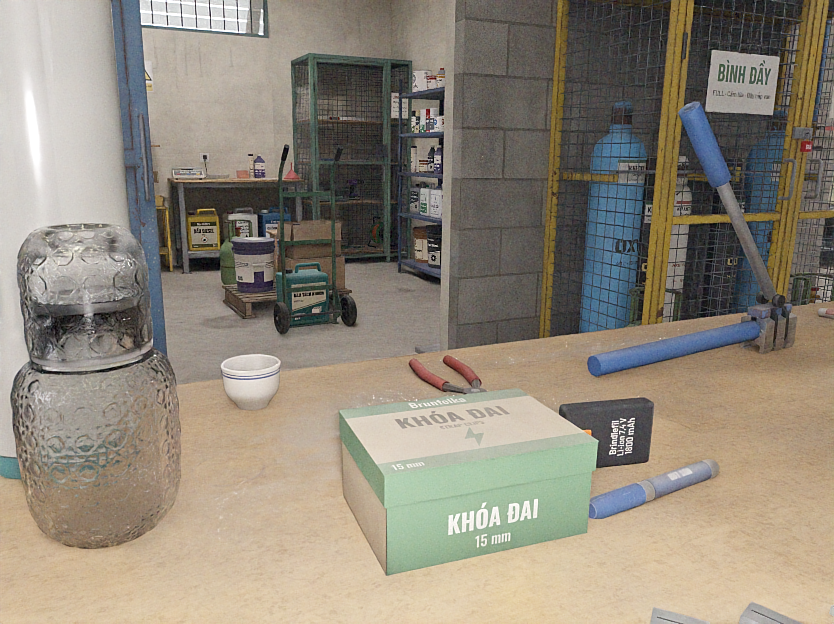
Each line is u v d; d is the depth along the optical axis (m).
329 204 6.685
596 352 0.898
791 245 2.636
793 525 0.479
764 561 0.436
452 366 0.811
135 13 2.016
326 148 7.121
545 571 0.423
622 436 0.558
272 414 0.672
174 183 6.283
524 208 2.832
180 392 0.731
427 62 6.456
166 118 6.397
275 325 4.221
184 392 0.731
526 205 2.833
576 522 0.461
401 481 0.403
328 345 3.942
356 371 0.808
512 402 0.518
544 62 2.722
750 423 0.663
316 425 0.646
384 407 0.504
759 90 2.393
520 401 0.520
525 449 0.435
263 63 6.666
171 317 4.568
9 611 0.381
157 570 0.420
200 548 0.443
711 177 0.810
